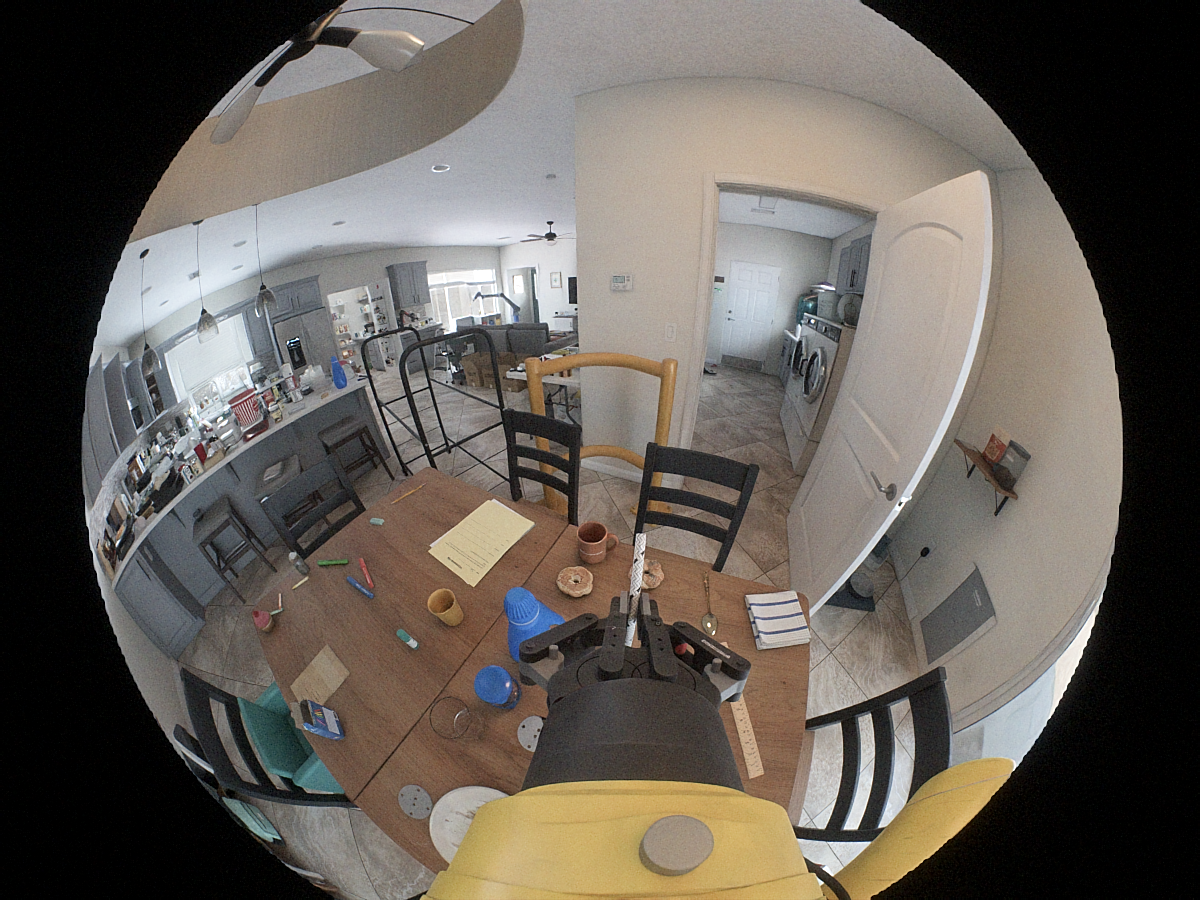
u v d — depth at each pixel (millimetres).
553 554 782
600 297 1631
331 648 450
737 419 3223
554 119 1184
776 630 547
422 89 159
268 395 1463
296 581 579
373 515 870
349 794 175
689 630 155
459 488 1019
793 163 800
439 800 234
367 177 1304
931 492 1157
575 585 669
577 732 64
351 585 620
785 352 4173
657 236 1307
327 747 244
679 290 1424
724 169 967
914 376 635
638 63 616
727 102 720
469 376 4190
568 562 759
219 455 874
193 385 1514
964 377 399
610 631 145
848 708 411
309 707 249
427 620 579
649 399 1859
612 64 634
